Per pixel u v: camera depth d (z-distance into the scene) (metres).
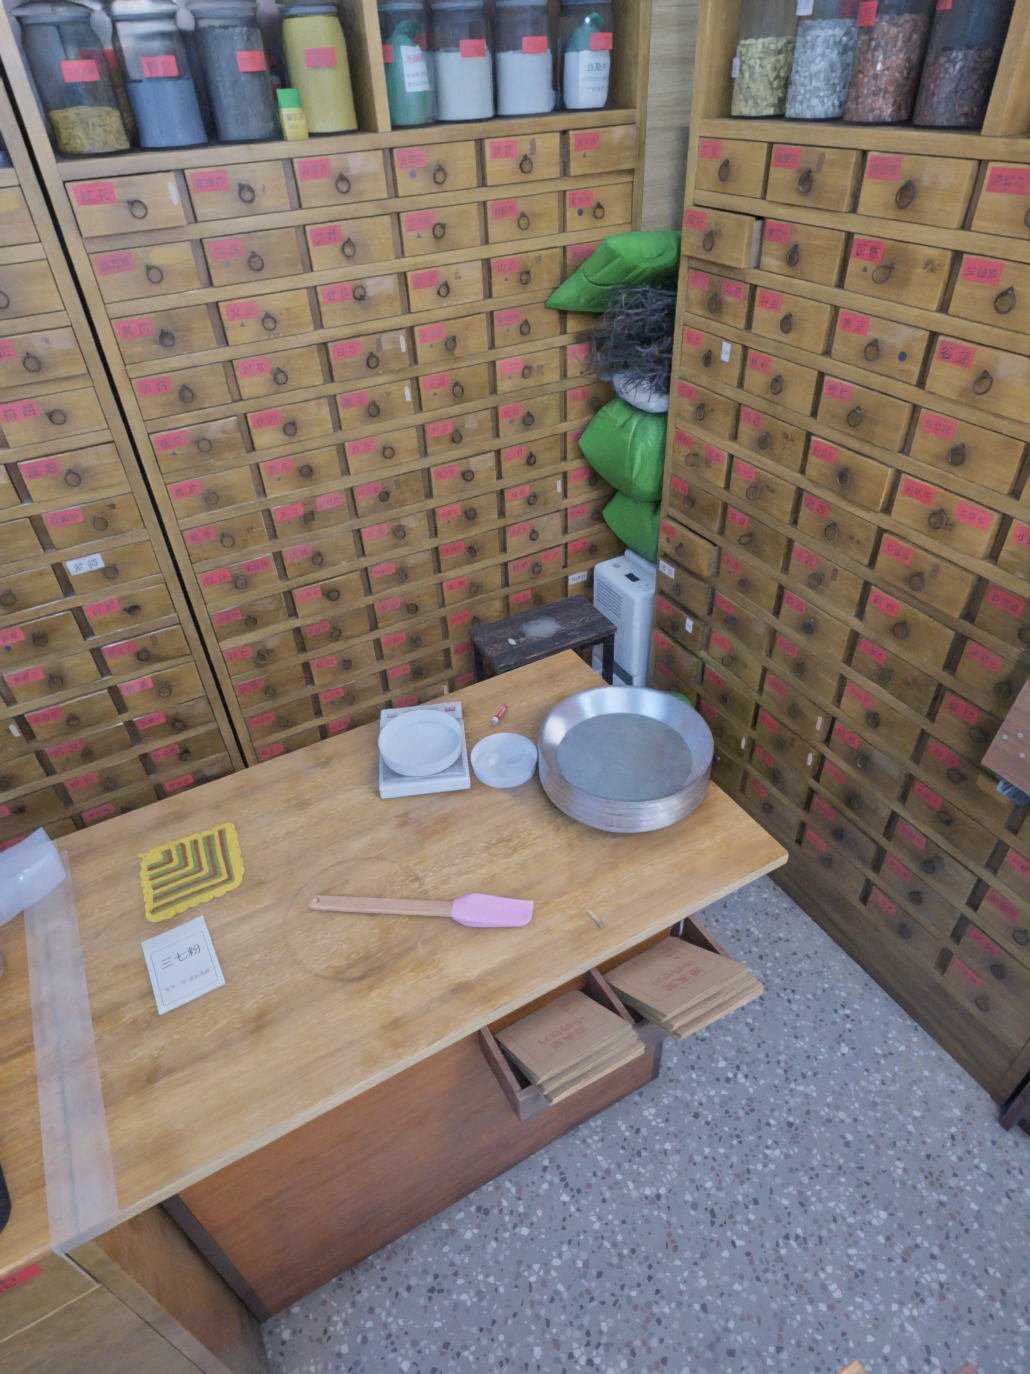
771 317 1.462
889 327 1.262
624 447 1.952
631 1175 1.555
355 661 2.159
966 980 1.587
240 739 2.114
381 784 1.152
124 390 1.550
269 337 1.623
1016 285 1.078
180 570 1.794
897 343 1.259
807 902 1.975
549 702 1.321
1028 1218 1.471
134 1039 0.895
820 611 1.598
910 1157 1.558
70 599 1.711
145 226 1.412
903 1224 1.472
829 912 1.910
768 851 1.062
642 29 1.657
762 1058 1.721
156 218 1.413
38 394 1.486
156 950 0.981
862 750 1.625
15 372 1.445
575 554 2.339
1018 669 1.264
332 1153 1.202
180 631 1.864
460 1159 1.435
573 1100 1.542
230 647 1.956
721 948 1.284
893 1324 1.359
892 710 1.521
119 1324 0.888
